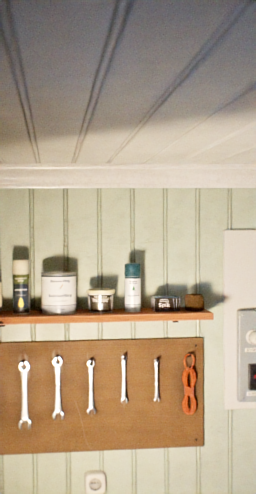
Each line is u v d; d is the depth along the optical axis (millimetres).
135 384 2292
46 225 2255
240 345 2292
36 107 1157
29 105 1157
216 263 2324
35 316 2101
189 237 2310
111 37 735
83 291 2277
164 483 2333
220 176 2290
